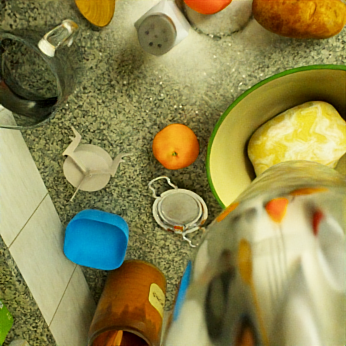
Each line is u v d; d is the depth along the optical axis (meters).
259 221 0.107
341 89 0.473
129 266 0.662
